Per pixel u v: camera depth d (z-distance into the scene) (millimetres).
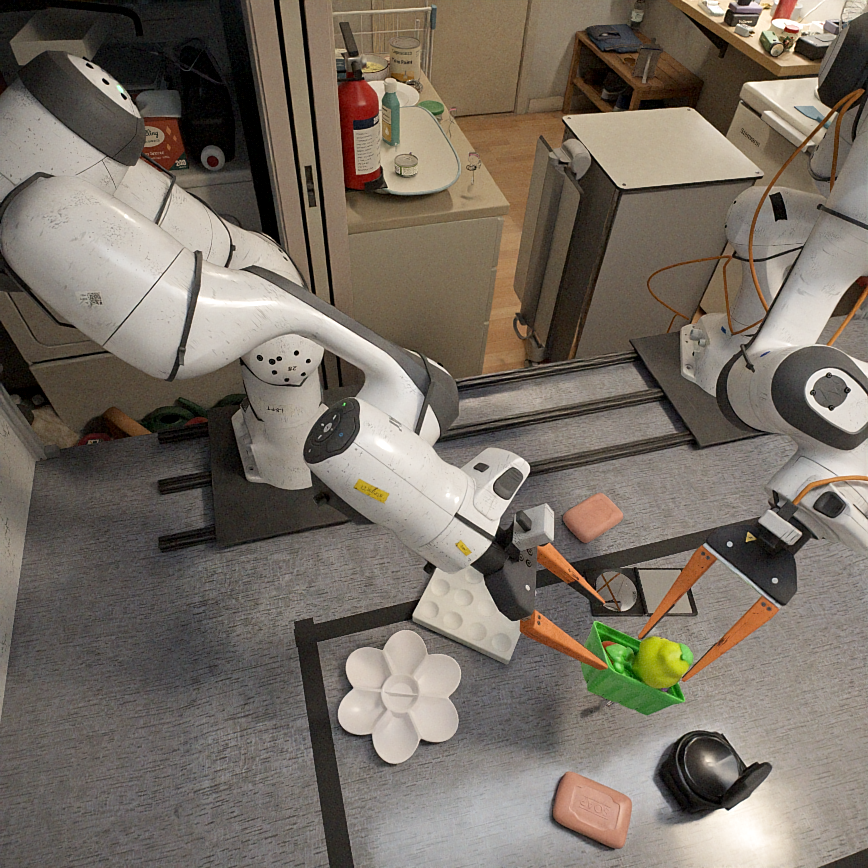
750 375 685
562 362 1292
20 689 871
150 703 867
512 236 3055
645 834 791
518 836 785
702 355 1242
